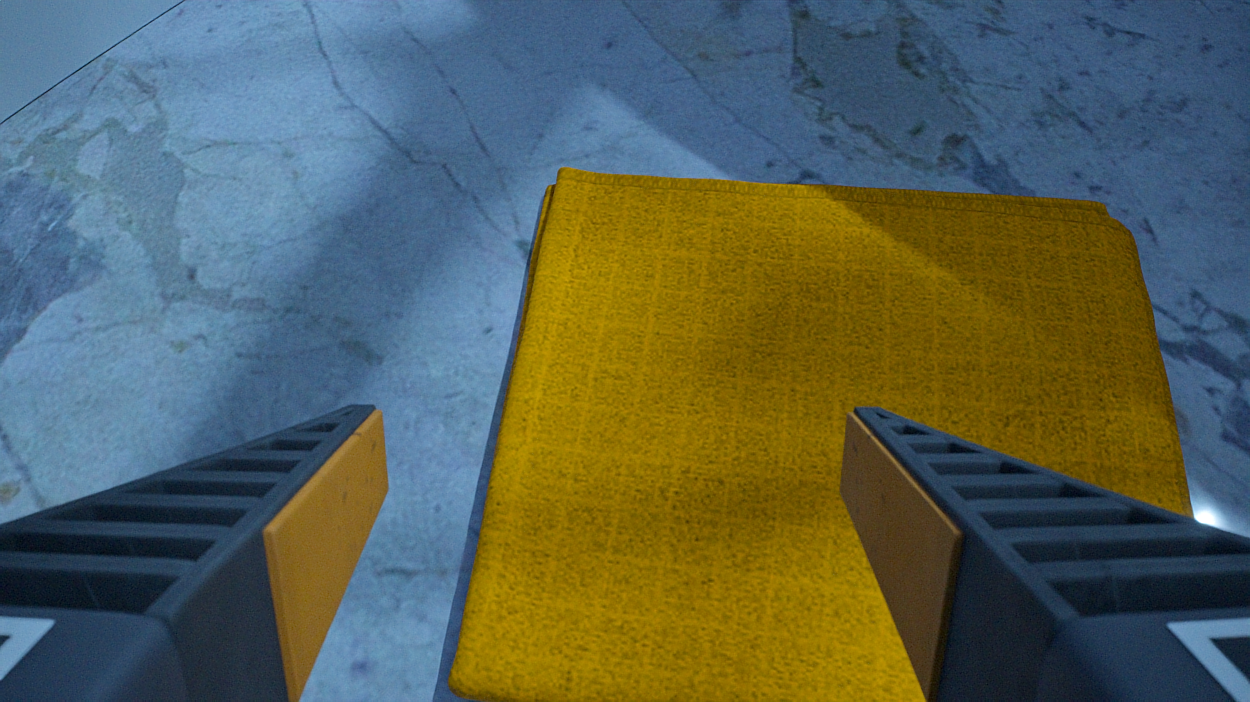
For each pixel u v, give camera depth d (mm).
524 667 288
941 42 446
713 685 283
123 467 352
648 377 344
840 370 342
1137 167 399
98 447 358
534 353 348
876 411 132
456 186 416
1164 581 79
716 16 465
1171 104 418
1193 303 361
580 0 478
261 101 454
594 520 315
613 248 375
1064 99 423
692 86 439
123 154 442
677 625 296
